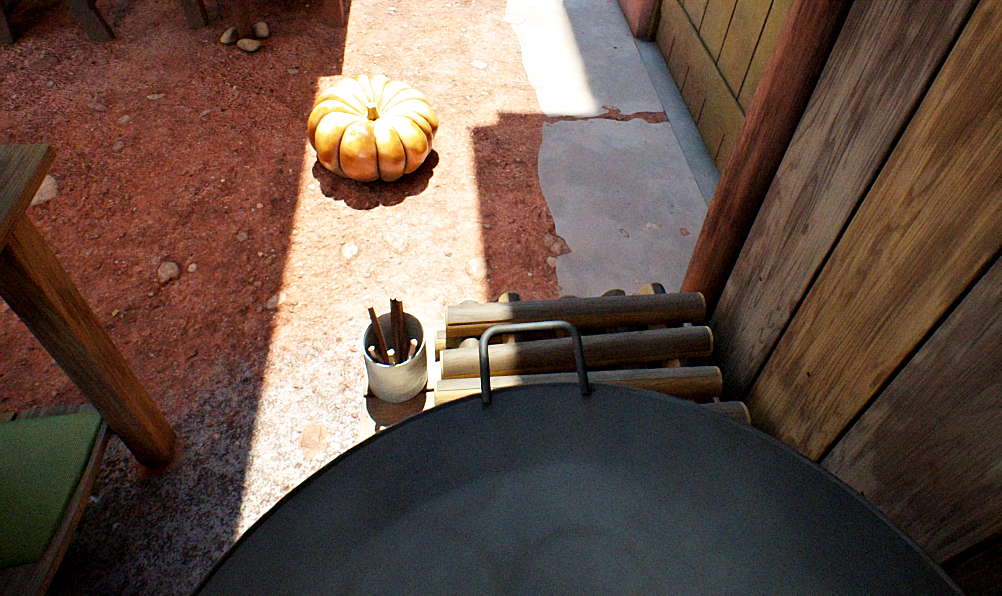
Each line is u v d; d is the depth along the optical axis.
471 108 2.105
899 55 0.713
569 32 2.474
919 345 0.708
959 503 0.654
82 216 1.679
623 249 1.708
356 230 1.703
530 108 2.127
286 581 0.474
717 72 1.901
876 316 0.770
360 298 1.553
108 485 1.216
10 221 0.742
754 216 1.082
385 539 0.501
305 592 0.471
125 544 1.149
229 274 1.579
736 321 1.137
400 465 0.538
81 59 2.157
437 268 1.627
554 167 1.921
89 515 1.179
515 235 1.723
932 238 0.676
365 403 1.067
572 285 1.612
